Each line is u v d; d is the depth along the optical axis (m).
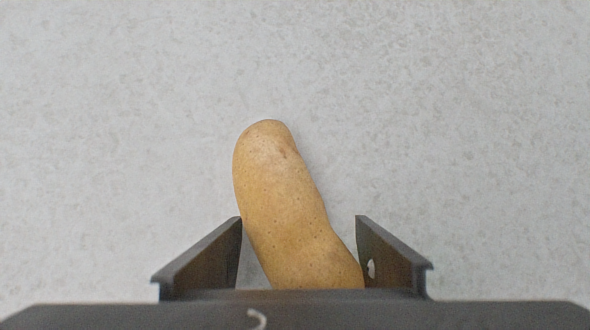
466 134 0.168
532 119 0.172
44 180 0.150
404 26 0.176
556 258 0.160
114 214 0.149
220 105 0.162
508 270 0.157
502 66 0.176
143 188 0.152
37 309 0.054
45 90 0.157
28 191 0.149
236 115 0.161
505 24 0.181
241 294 0.068
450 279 0.154
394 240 0.093
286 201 0.121
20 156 0.151
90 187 0.151
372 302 0.055
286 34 0.171
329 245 0.123
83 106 0.157
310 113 0.164
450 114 0.169
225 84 0.164
